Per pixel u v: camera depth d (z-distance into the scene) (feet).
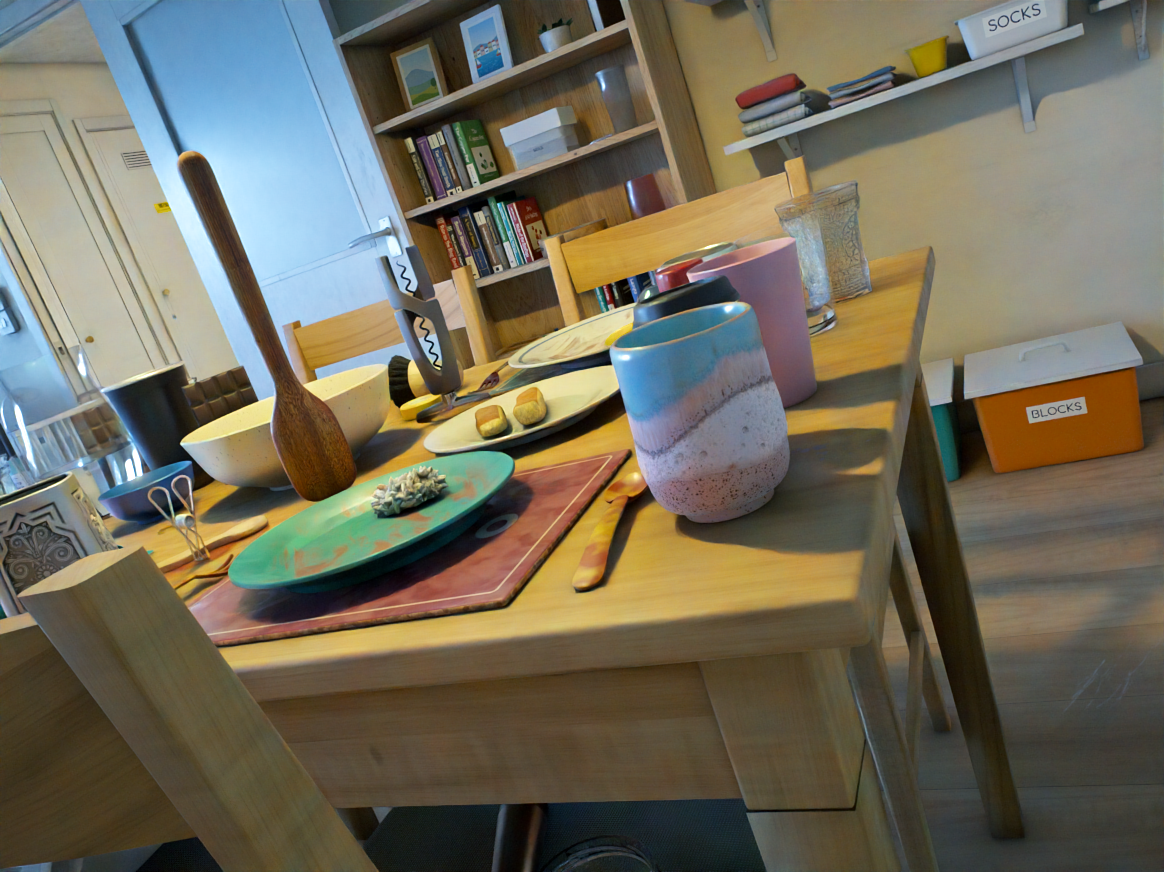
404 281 9.134
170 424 3.533
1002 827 3.946
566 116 7.997
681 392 1.484
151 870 2.990
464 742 1.763
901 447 1.809
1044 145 7.406
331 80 8.630
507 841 2.341
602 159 8.584
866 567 1.299
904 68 7.555
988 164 7.591
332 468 2.735
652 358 1.480
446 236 8.769
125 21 9.542
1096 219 7.463
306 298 9.848
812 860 1.548
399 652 1.538
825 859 1.538
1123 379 6.750
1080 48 7.096
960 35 7.338
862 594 1.239
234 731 0.866
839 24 7.605
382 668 1.563
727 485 1.525
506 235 8.550
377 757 1.863
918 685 4.083
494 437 2.683
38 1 10.203
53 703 0.878
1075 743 4.342
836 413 1.952
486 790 1.788
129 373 15.187
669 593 1.399
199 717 0.836
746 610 1.280
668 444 1.527
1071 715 4.526
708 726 1.549
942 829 4.113
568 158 7.791
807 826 1.525
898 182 7.874
